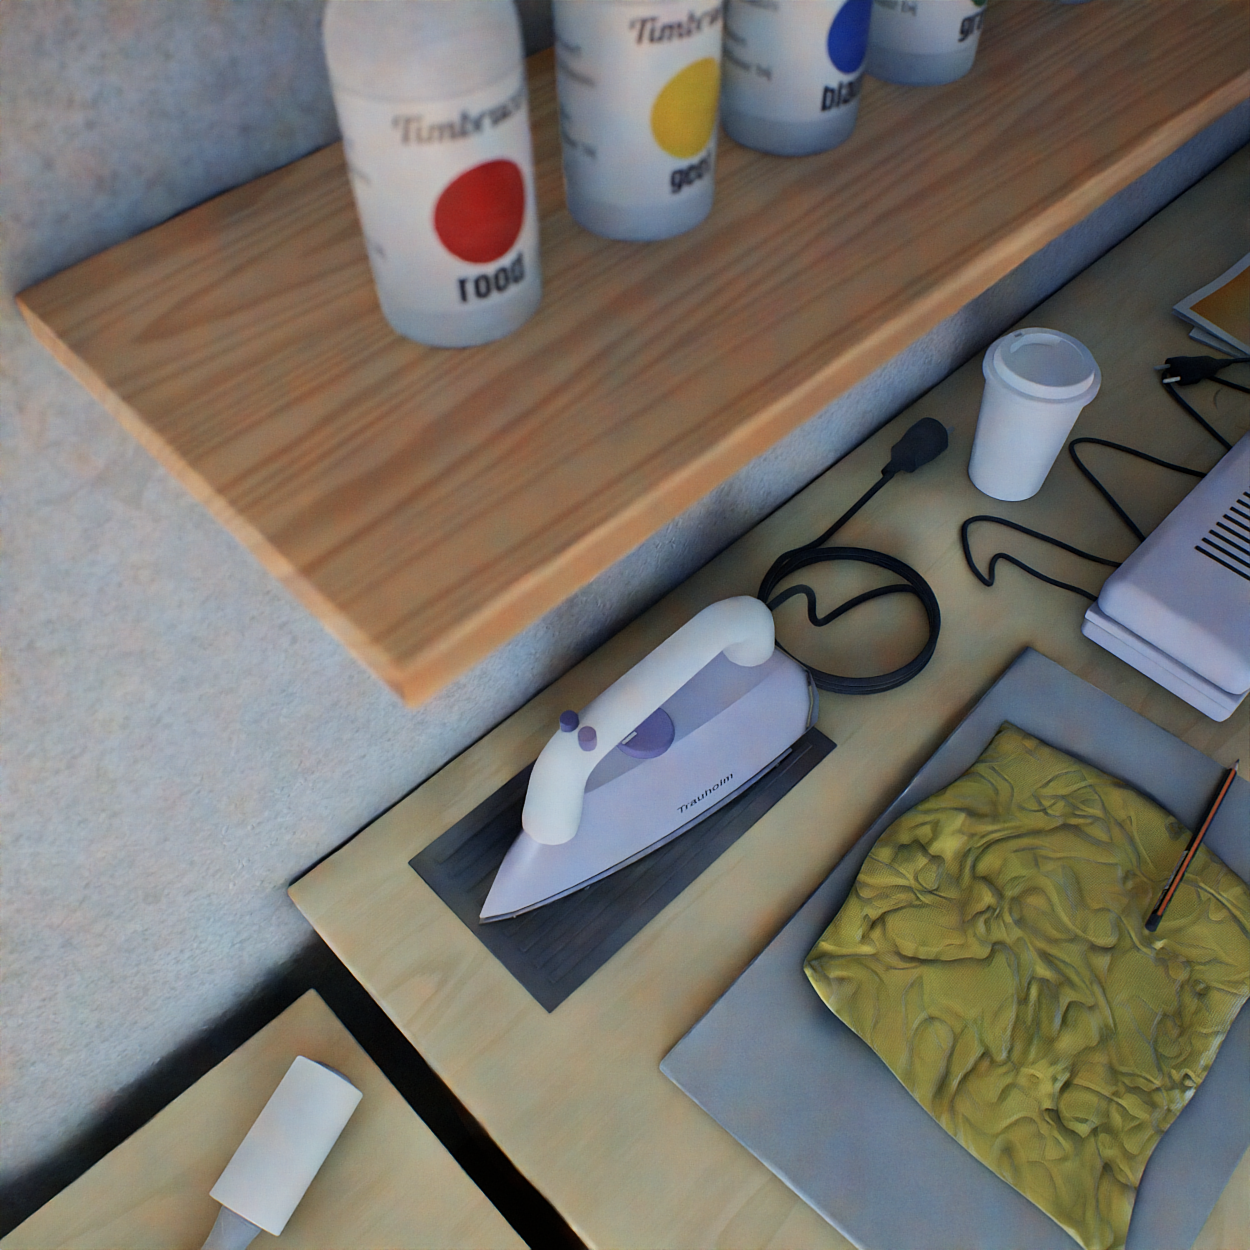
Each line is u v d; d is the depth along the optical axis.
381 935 0.732
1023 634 0.873
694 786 0.737
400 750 0.763
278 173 0.428
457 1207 0.693
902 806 0.768
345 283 0.380
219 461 0.326
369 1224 0.688
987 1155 0.622
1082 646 0.864
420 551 0.301
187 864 0.664
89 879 0.607
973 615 0.886
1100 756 0.788
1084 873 0.729
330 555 0.301
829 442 0.970
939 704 0.834
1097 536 0.935
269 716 0.638
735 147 0.430
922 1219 0.605
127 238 0.408
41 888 0.582
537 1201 1.167
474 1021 0.695
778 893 0.744
